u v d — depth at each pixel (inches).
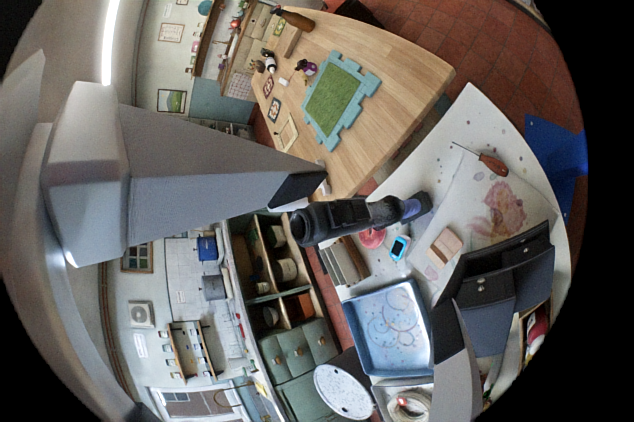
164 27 68.54
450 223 11.61
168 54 83.17
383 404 9.52
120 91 70.28
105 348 26.05
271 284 67.59
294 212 7.74
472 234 9.64
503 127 7.19
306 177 2.28
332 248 19.91
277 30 40.86
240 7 70.78
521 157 5.84
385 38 15.78
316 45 26.99
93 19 20.19
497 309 2.83
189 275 71.13
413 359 10.48
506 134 7.01
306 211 7.31
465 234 10.22
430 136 13.59
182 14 67.42
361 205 8.16
